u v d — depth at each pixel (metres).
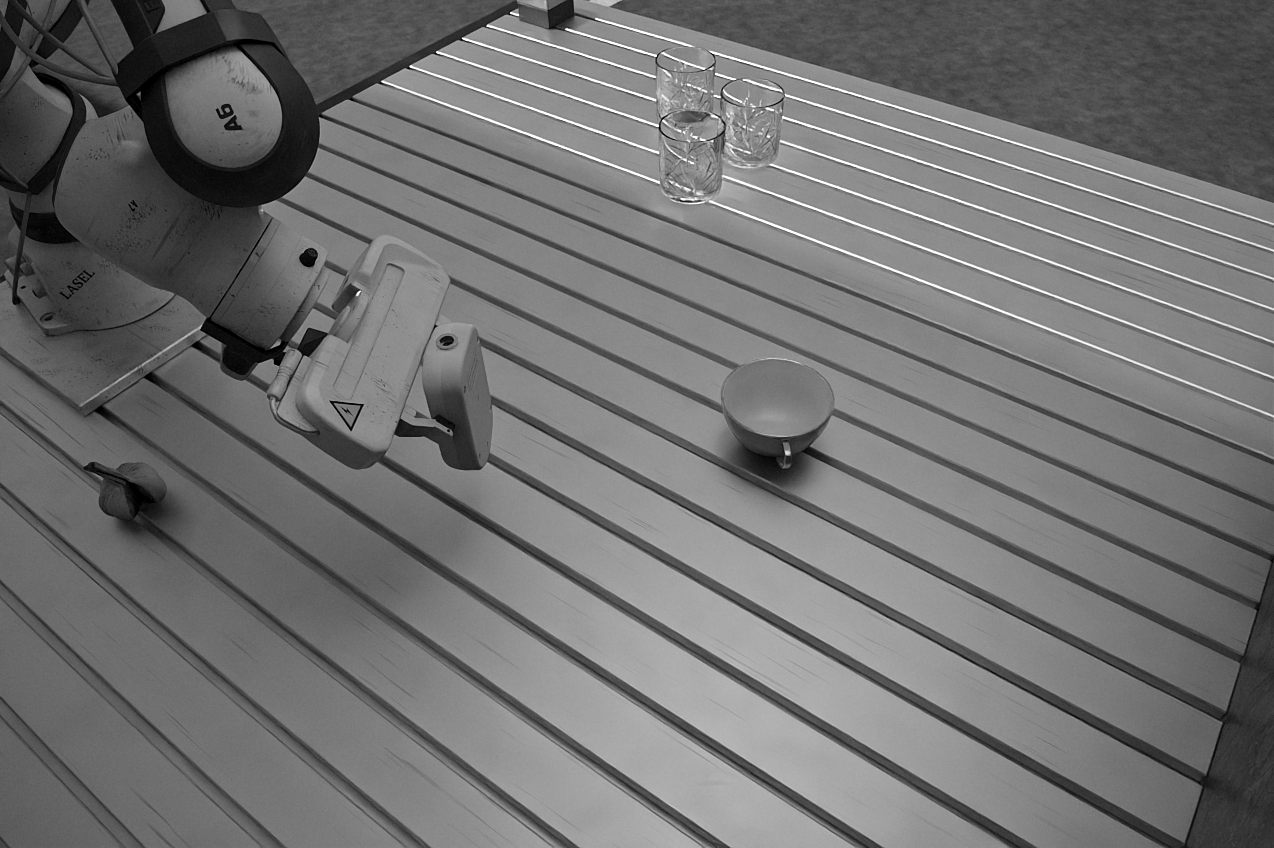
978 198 1.190
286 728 0.712
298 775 0.685
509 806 0.680
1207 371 0.964
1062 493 0.856
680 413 0.935
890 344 1.002
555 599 0.788
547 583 0.799
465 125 1.340
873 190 1.206
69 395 0.947
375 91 1.418
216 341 1.024
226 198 0.575
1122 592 0.781
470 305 1.058
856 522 0.838
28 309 1.033
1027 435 0.906
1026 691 0.734
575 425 0.926
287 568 0.814
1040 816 0.654
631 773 0.683
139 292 1.019
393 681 0.737
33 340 1.008
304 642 0.767
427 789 0.677
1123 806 0.657
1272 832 0.493
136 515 0.872
